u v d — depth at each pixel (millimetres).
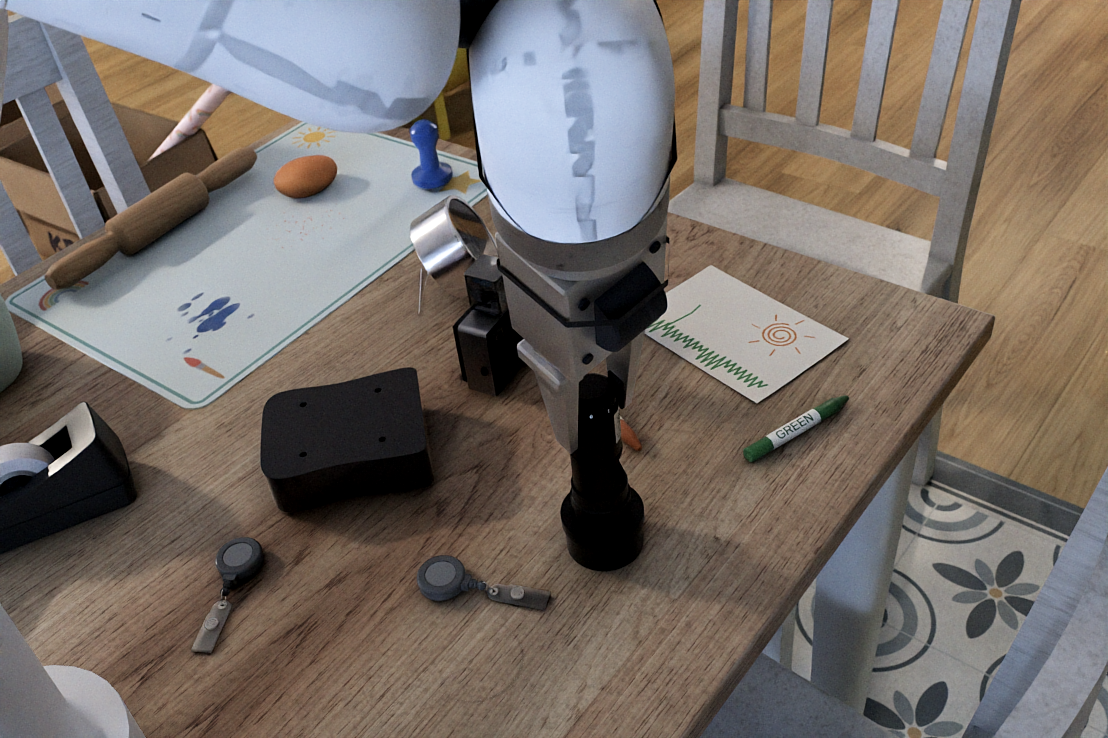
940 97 1319
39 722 501
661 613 660
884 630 1496
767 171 2476
